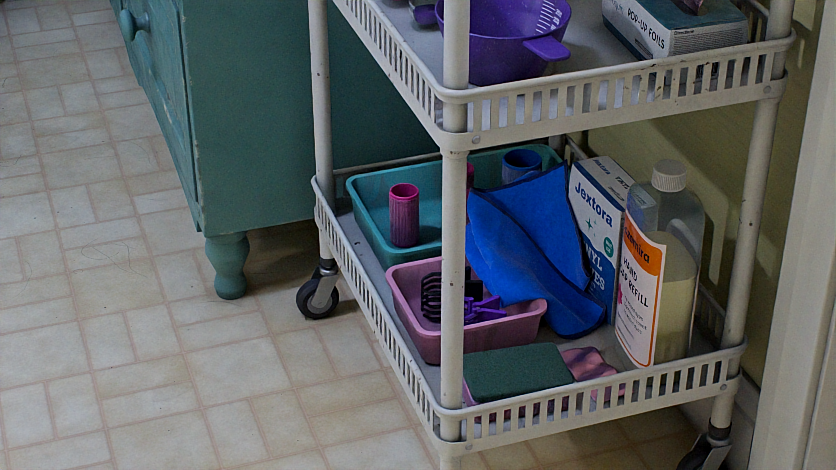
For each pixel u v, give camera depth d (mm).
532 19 1210
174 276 1723
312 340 1616
